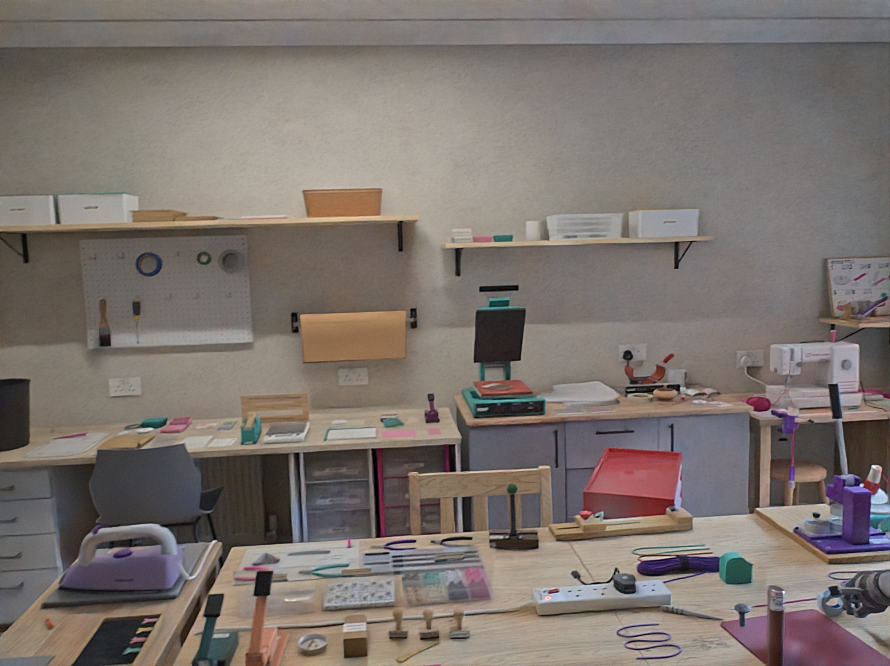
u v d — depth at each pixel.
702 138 3.608
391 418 3.257
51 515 2.963
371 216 3.187
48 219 3.136
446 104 3.478
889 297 3.717
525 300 3.619
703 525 1.996
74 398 3.475
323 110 3.431
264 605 1.363
